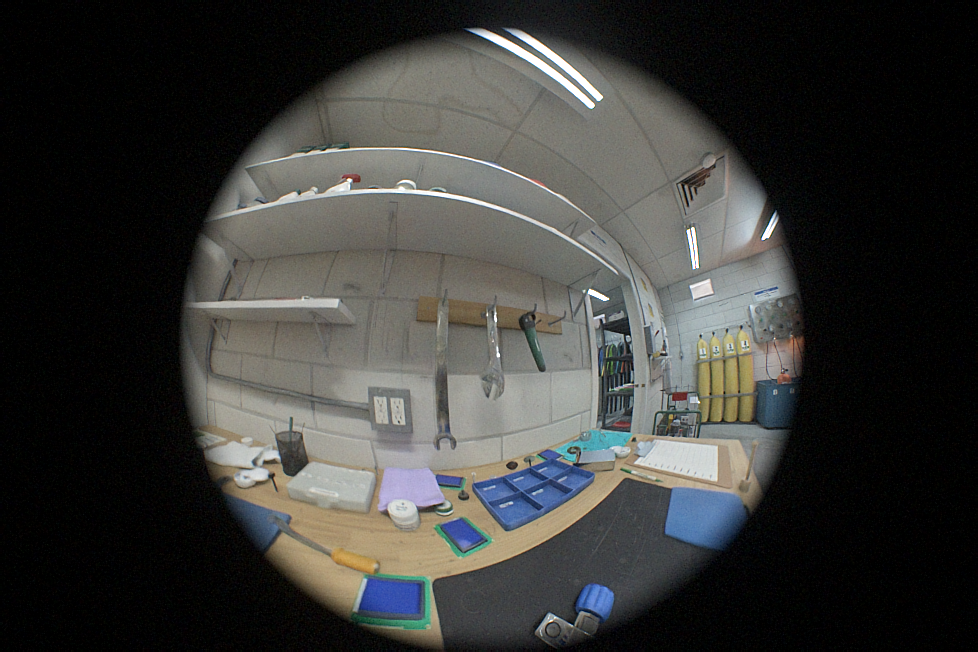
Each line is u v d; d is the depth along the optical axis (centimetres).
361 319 40.1
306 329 30.7
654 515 9.3
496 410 52.5
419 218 35.3
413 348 45.7
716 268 93.1
